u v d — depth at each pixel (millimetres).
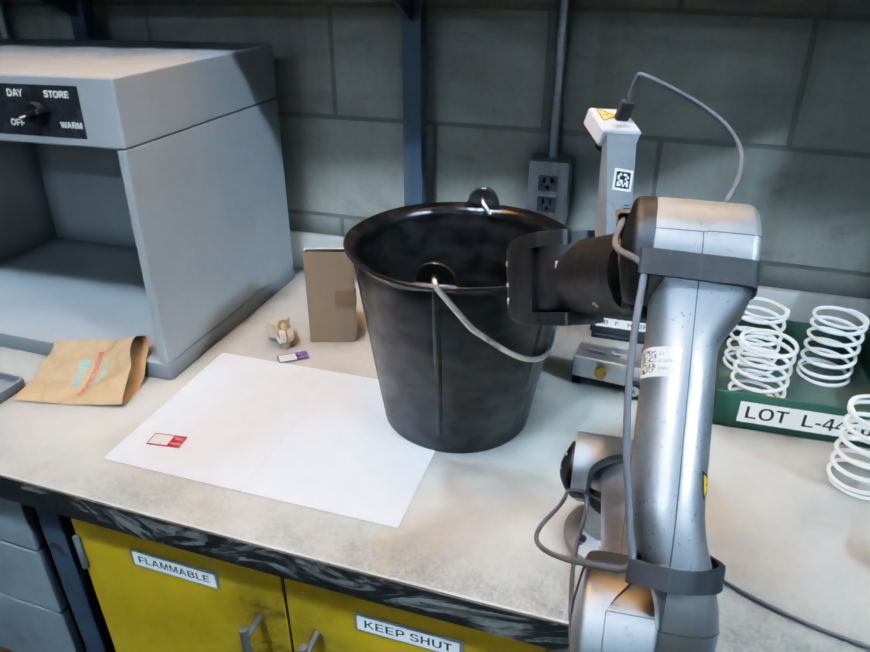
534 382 923
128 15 1382
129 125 919
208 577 899
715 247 370
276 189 1318
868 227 1137
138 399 1046
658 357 377
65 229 1565
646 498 356
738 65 1091
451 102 1262
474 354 827
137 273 1394
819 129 1095
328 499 850
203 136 1077
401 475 890
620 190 582
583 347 1081
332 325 1188
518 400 909
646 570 349
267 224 1305
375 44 1256
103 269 1413
